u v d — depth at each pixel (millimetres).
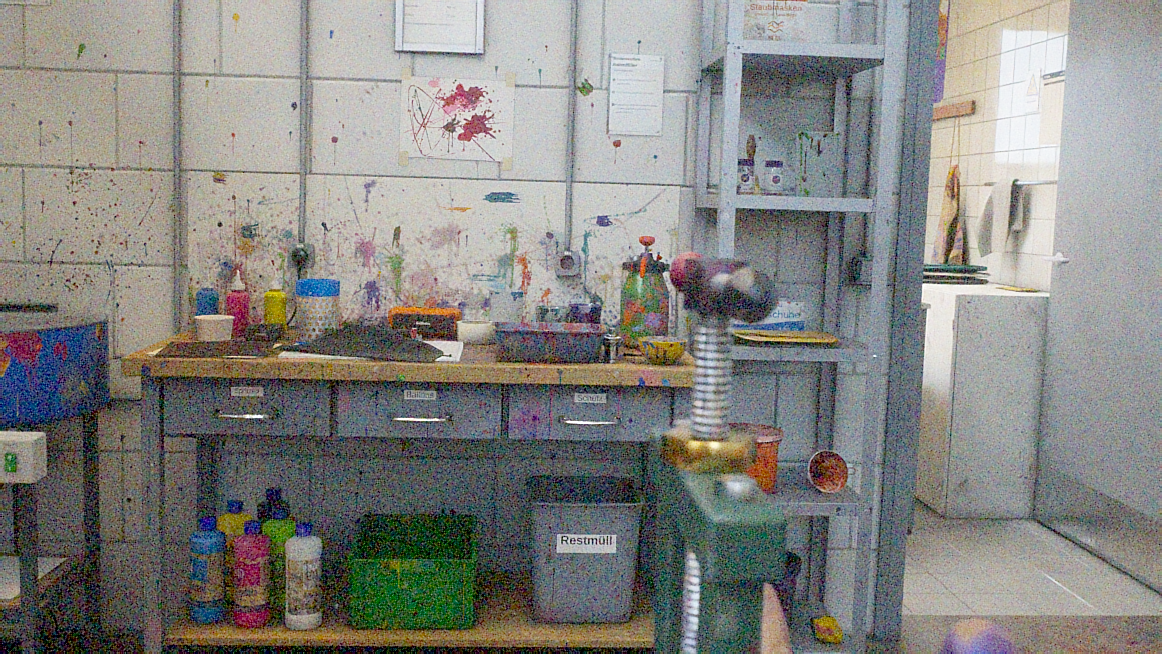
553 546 2729
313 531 3144
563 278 3108
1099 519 4115
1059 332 4445
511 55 3043
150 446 2542
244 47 2997
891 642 3264
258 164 3031
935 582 3808
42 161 2994
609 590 2755
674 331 3153
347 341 2635
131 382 3069
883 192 2740
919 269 3163
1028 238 4977
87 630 2945
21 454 2367
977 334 4548
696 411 562
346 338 2645
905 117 3116
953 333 4543
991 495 4622
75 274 3030
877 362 2783
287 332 3020
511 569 3190
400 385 2566
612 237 3105
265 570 2675
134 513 3107
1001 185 5037
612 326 3131
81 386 2602
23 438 2369
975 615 3503
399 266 3076
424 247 3075
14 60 2963
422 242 3073
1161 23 3795
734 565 478
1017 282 5073
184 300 3055
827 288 3151
